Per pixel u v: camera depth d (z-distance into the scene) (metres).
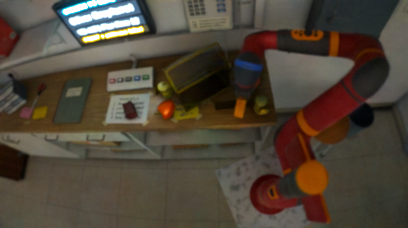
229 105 0.975
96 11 0.779
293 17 0.941
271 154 1.075
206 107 1.024
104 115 1.083
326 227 1.412
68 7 0.740
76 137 1.243
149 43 1.088
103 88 1.169
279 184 0.636
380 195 1.423
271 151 1.082
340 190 1.522
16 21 0.866
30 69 1.227
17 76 1.336
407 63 1.145
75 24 0.830
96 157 1.831
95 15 0.798
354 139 1.691
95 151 1.851
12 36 0.849
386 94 1.566
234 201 0.995
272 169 1.039
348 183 1.534
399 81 1.363
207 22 0.886
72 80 1.214
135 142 1.536
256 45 0.705
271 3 0.878
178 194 1.708
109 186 1.805
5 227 1.672
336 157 1.652
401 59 1.118
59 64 1.207
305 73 1.360
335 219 1.425
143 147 1.510
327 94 0.576
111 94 1.140
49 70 1.303
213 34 1.034
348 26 0.828
